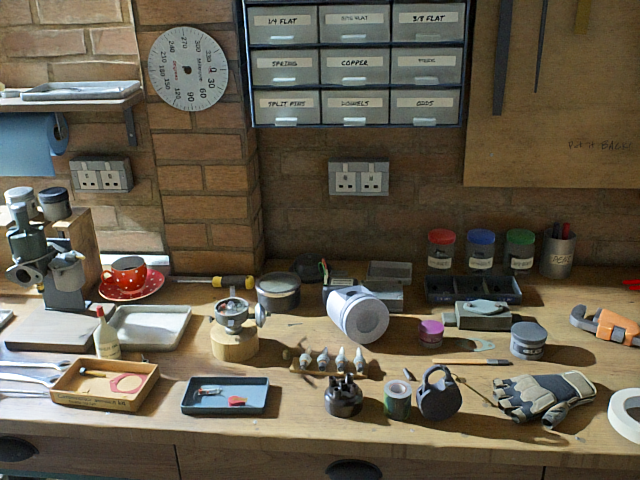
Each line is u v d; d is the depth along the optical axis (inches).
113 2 53.22
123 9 53.48
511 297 52.45
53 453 44.41
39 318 51.49
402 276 57.95
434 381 43.69
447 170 56.61
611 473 39.41
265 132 56.96
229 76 50.65
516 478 40.48
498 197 57.22
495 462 38.11
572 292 54.48
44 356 47.86
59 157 60.43
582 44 49.32
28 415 41.54
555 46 49.62
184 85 50.98
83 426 40.74
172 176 55.26
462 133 54.94
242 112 51.89
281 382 44.11
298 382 44.06
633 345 46.85
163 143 53.92
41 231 46.27
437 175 56.93
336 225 60.30
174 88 51.19
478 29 49.72
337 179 56.48
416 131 55.39
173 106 51.88
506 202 57.39
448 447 37.99
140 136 58.49
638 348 46.47
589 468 39.42
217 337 46.64
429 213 58.72
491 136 53.46
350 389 40.99
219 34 49.27
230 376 44.92
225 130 52.92
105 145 59.31
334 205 59.48
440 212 58.55
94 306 53.07
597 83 50.51
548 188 56.29
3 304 55.50
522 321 49.61
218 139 53.18
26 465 45.33
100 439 43.20
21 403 42.71
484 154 54.23
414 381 43.76
